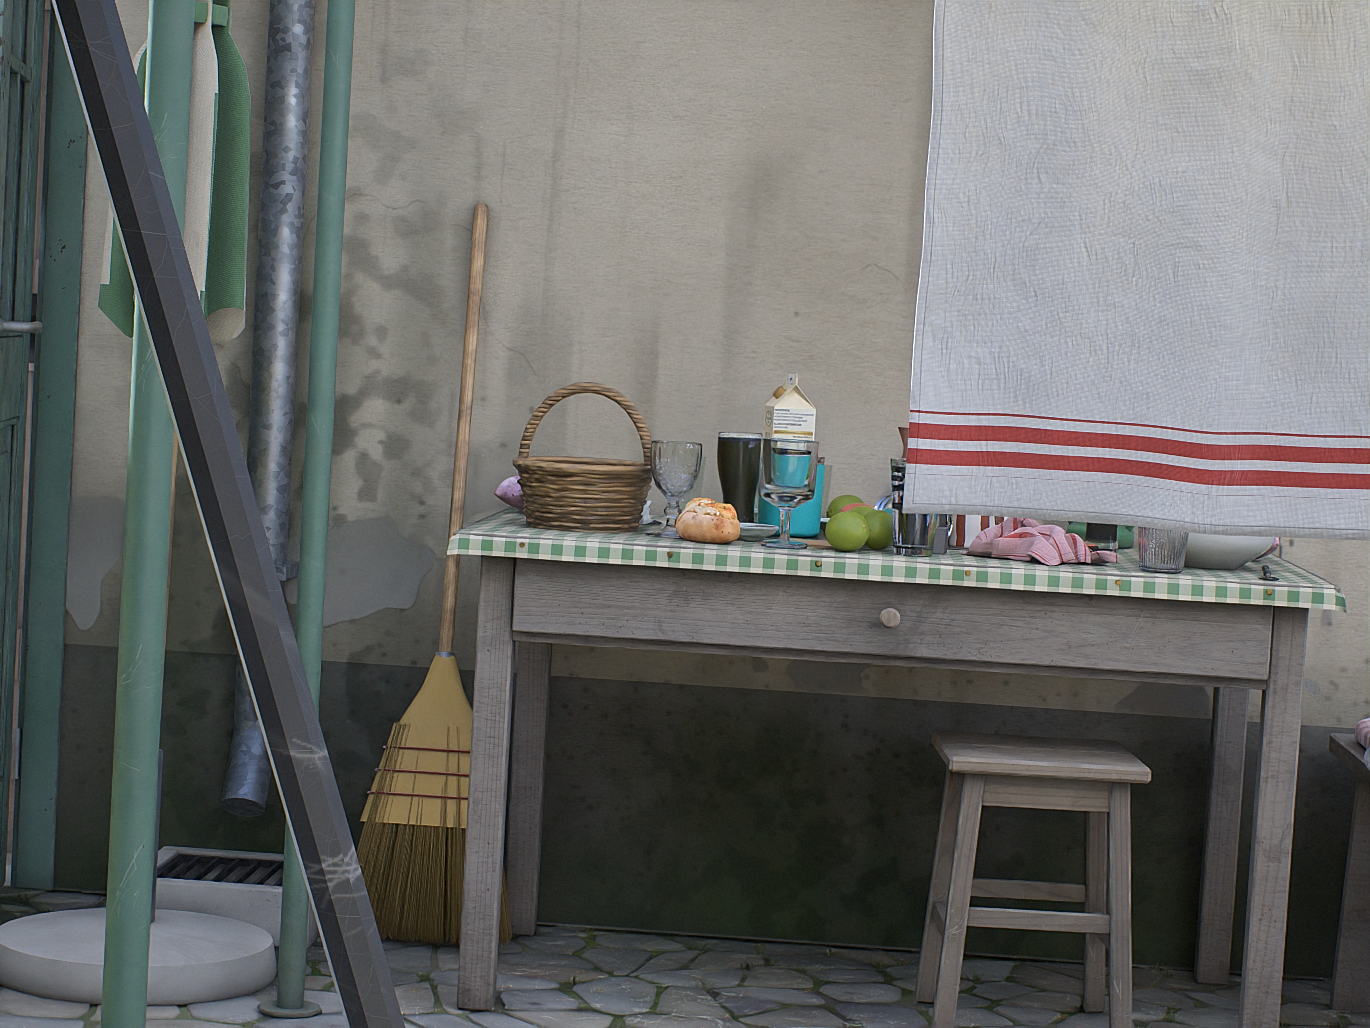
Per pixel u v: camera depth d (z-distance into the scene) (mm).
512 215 5191
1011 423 3204
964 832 4509
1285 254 3173
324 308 4405
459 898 4986
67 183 5225
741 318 5177
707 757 5224
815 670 5203
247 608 781
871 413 5172
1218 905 5069
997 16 3178
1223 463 3171
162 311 764
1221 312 3152
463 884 4557
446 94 5186
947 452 3198
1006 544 4541
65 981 4468
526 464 4608
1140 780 4486
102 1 750
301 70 5102
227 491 775
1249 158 3151
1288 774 4466
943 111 3170
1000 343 3200
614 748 5233
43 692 5280
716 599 4489
